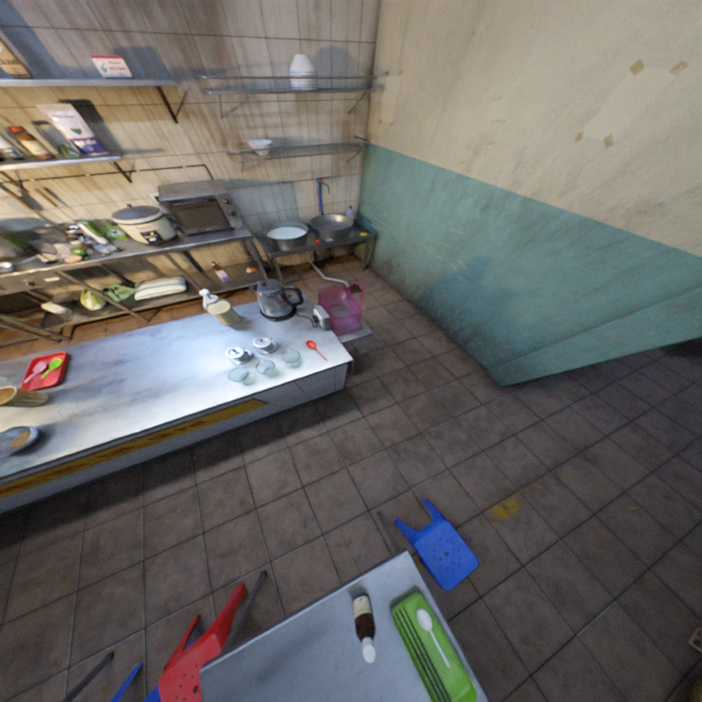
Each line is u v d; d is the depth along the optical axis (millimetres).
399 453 1371
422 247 1743
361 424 1478
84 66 1022
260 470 1305
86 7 908
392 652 632
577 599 1001
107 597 990
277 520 1163
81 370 825
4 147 1081
